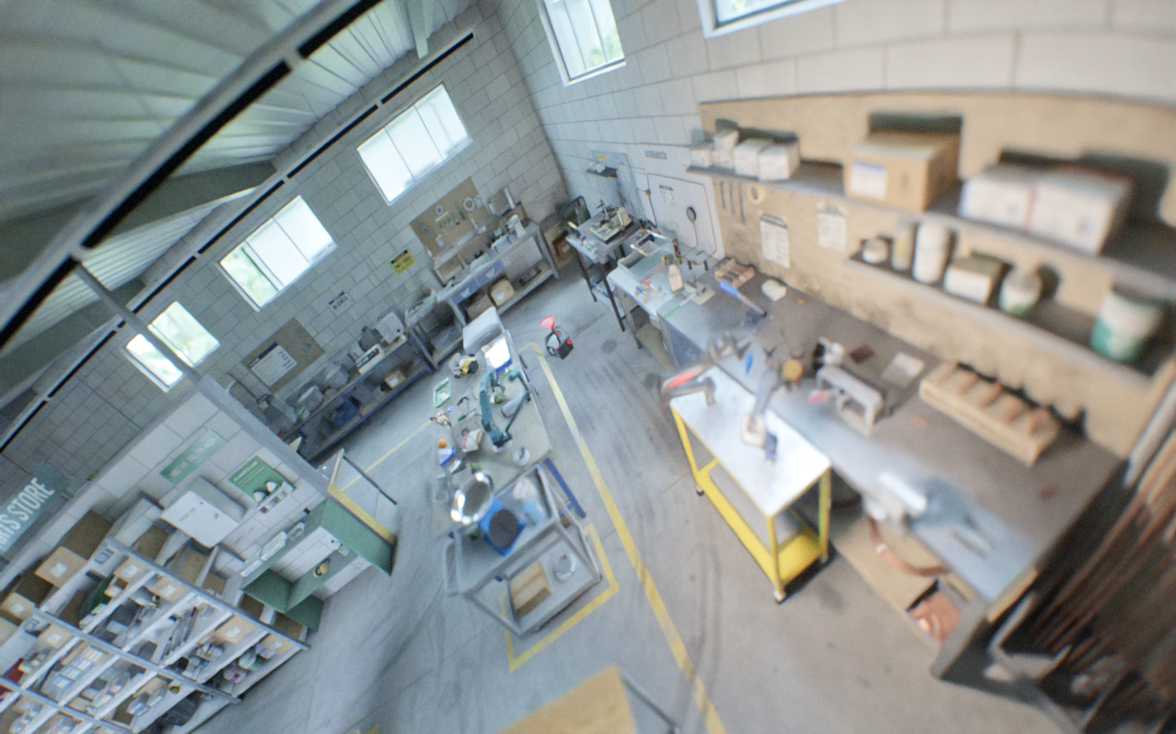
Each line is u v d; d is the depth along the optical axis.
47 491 2.505
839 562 1.980
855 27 1.230
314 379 5.929
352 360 5.954
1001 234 0.957
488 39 5.029
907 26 1.085
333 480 3.490
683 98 2.320
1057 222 0.843
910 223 1.297
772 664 1.850
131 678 2.973
